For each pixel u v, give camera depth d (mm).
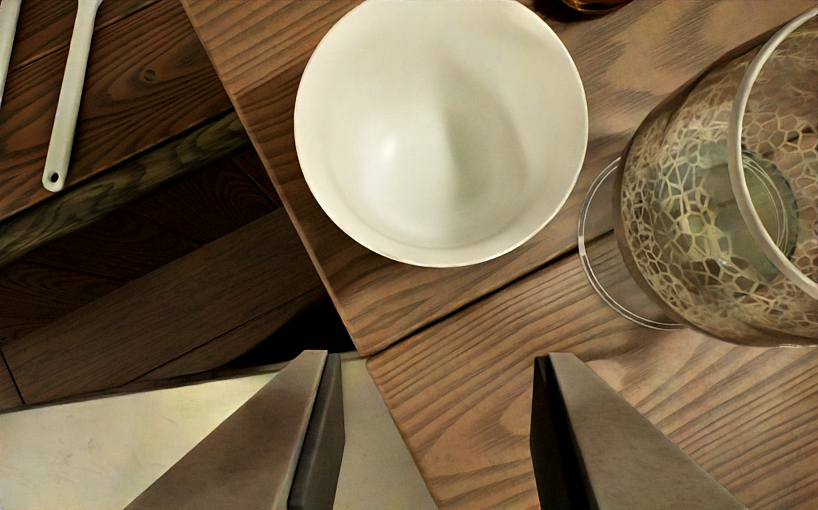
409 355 268
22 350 1018
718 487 75
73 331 1020
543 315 269
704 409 265
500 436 265
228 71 280
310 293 1022
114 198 581
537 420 103
